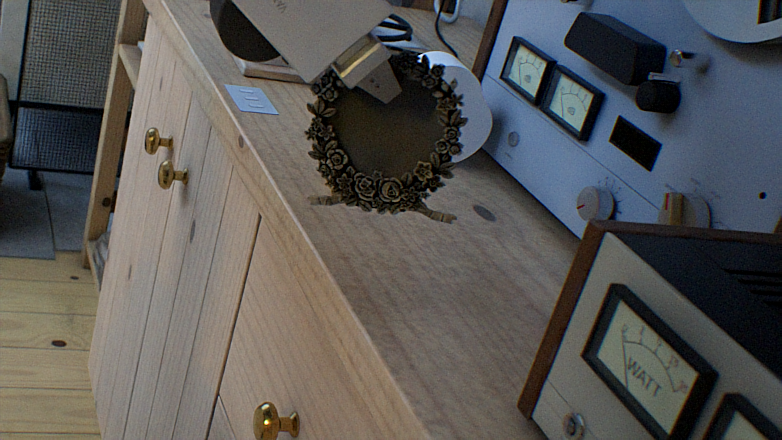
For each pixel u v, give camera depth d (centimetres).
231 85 107.4
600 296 55.4
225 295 102.0
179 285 118.9
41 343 192.5
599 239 55.7
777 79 67.0
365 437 69.8
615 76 78.5
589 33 81.9
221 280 103.6
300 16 57.7
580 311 56.9
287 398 84.0
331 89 64.2
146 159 140.4
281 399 85.3
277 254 88.8
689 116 74.3
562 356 58.2
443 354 67.3
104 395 155.5
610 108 82.8
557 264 82.8
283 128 99.1
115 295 153.4
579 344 56.8
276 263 88.9
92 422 174.6
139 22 197.4
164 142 127.1
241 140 96.4
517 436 60.6
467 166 98.9
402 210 65.5
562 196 87.9
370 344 67.1
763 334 47.9
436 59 95.0
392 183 64.7
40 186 249.6
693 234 57.0
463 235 84.6
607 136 82.9
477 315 72.9
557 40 90.3
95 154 272.3
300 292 83.1
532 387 60.3
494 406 63.0
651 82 75.3
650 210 77.4
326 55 59.1
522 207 92.2
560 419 57.9
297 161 92.4
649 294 51.8
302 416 80.7
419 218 86.0
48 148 270.3
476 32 147.5
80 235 231.3
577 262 57.2
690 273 52.5
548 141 90.5
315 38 58.5
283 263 87.3
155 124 136.9
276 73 111.3
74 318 201.9
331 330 73.2
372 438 68.8
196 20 127.2
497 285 77.6
